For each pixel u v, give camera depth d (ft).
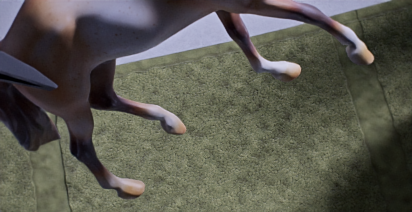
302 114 2.782
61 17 1.794
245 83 2.845
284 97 2.811
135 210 2.716
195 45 2.932
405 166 2.680
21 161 2.822
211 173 2.736
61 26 1.794
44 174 2.796
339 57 2.845
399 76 2.797
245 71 2.861
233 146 2.765
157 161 2.771
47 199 2.762
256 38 2.904
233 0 1.784
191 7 1.804
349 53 1.901
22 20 1.838
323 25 1.856
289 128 2.768
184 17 1.815
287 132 2.764
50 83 1.810
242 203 2.688
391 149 2.706
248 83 2.844
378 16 2.887
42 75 1.803
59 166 2.801
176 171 2.751
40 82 1.801
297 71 2.013
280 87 2.826
